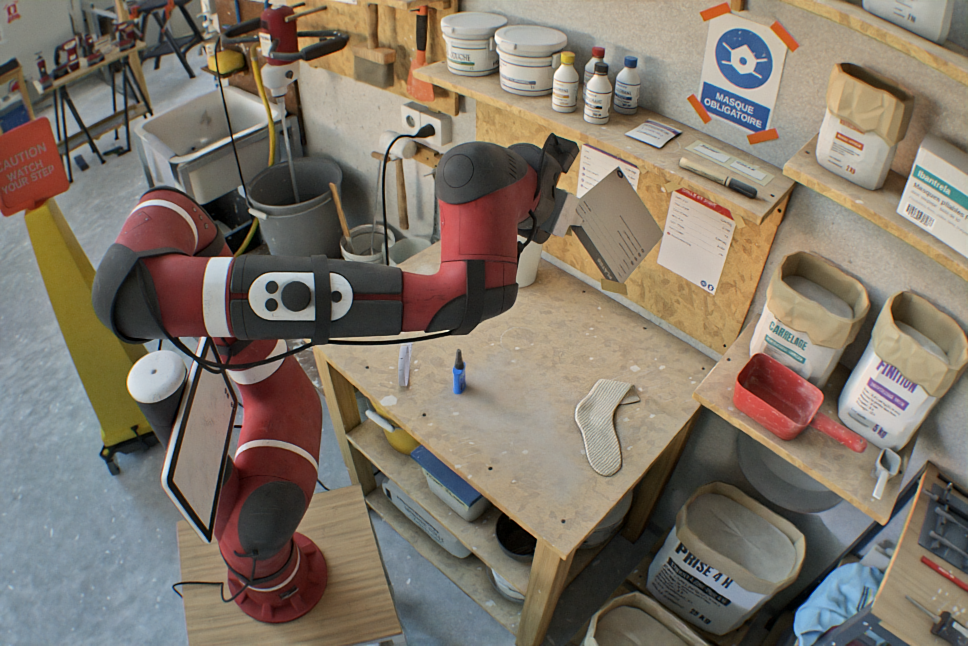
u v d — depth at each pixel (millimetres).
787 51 839
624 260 971
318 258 636
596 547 1727
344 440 1653
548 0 1128
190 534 1148
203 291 593
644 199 1230
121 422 1919
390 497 1801
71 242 1553
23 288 2759
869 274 932
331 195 1902
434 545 1737
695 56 975
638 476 1106
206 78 4877
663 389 1259
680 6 935
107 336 1725
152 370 672
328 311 613
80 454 2014
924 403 799
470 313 649
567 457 1141
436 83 1215
